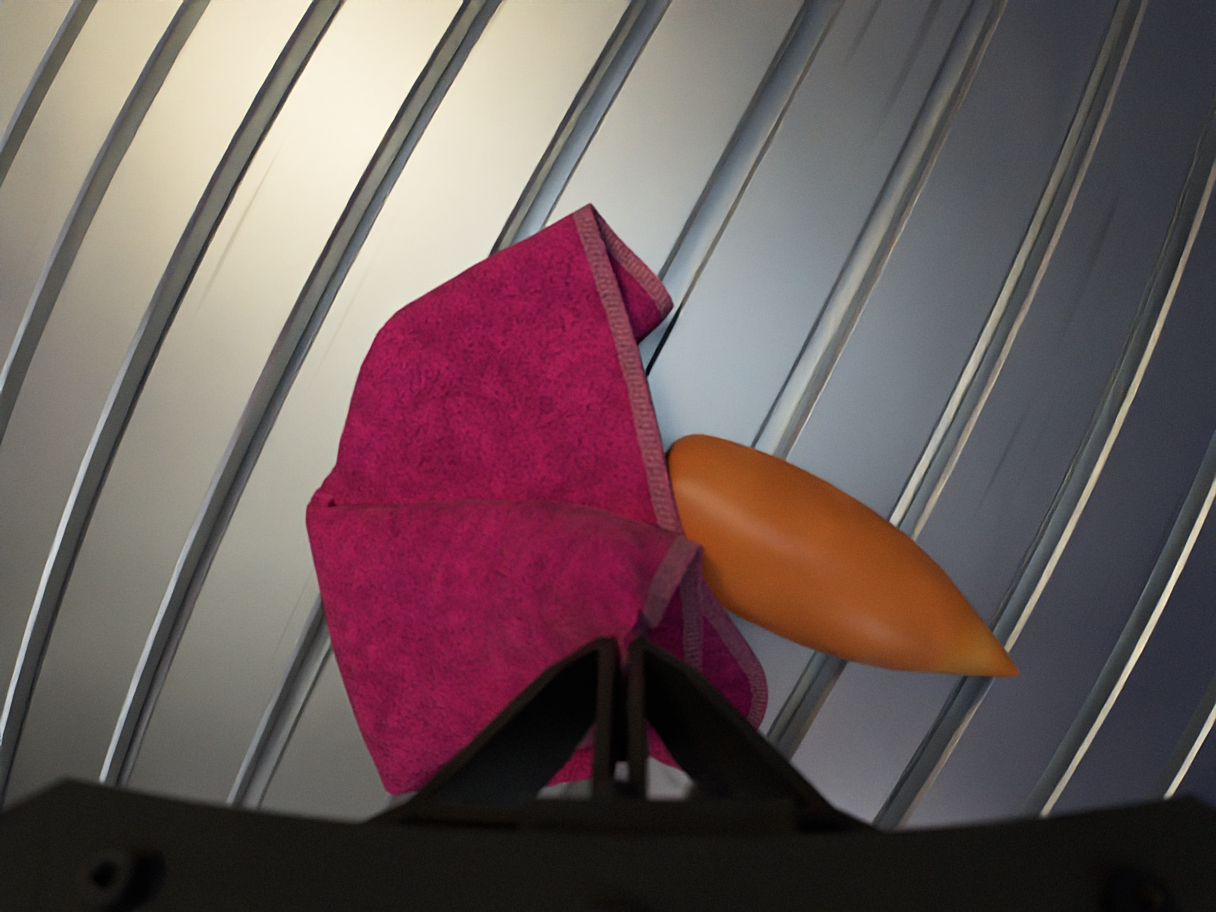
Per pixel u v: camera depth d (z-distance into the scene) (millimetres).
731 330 194
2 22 195
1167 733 195
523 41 192
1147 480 193
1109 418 197
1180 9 187
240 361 197
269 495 198
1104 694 199
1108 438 194
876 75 190
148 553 199
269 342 196
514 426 177
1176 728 195
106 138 196
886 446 194
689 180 193
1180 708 195
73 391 198
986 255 192
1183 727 195
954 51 201
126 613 200
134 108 199
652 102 192
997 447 193
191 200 195
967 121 190
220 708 201
